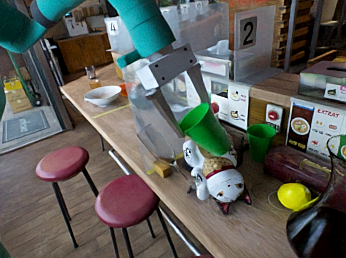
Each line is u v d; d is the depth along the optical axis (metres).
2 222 1.805
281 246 0.478
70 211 1.818
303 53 1.895
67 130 3.083
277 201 0.579
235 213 0.563
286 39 1.693
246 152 0.768
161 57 0.405
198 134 0.452
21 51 0.537
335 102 0.583
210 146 0.471
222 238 0.510
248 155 0.753
